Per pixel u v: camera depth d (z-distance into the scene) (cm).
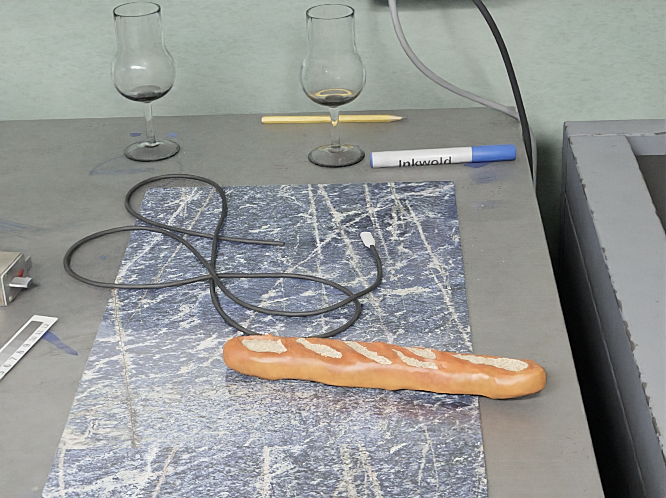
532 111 159.6
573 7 153.8
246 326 115.2
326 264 124.1
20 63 158.9
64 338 115.2
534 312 115.6
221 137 151.2
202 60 158.0
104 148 149.9
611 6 153.6
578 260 136.3
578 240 136.0
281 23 155.7
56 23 156.5
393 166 142.2
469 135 148.8
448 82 146.3
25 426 104.1
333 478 96.5
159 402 105.8
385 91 159.1
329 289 120.1
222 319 116.3
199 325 115.6
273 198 136.6
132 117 157.3
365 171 141.8
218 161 145.6
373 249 124.7
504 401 104.3
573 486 95.0
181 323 116.0
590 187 131.6
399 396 105.1
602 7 153.7
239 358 107.5
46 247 129.8
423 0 154.0
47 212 136.5
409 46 142.2
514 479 95.9
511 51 156.4
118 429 102.9
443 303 117.1
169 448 100.5
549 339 111.8
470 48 156.4
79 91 160.2
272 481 96.5
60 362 111.9
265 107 160.4
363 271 122.7
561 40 155.6
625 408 109.8
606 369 119.5
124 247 129.2
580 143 140.7
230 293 118.8
